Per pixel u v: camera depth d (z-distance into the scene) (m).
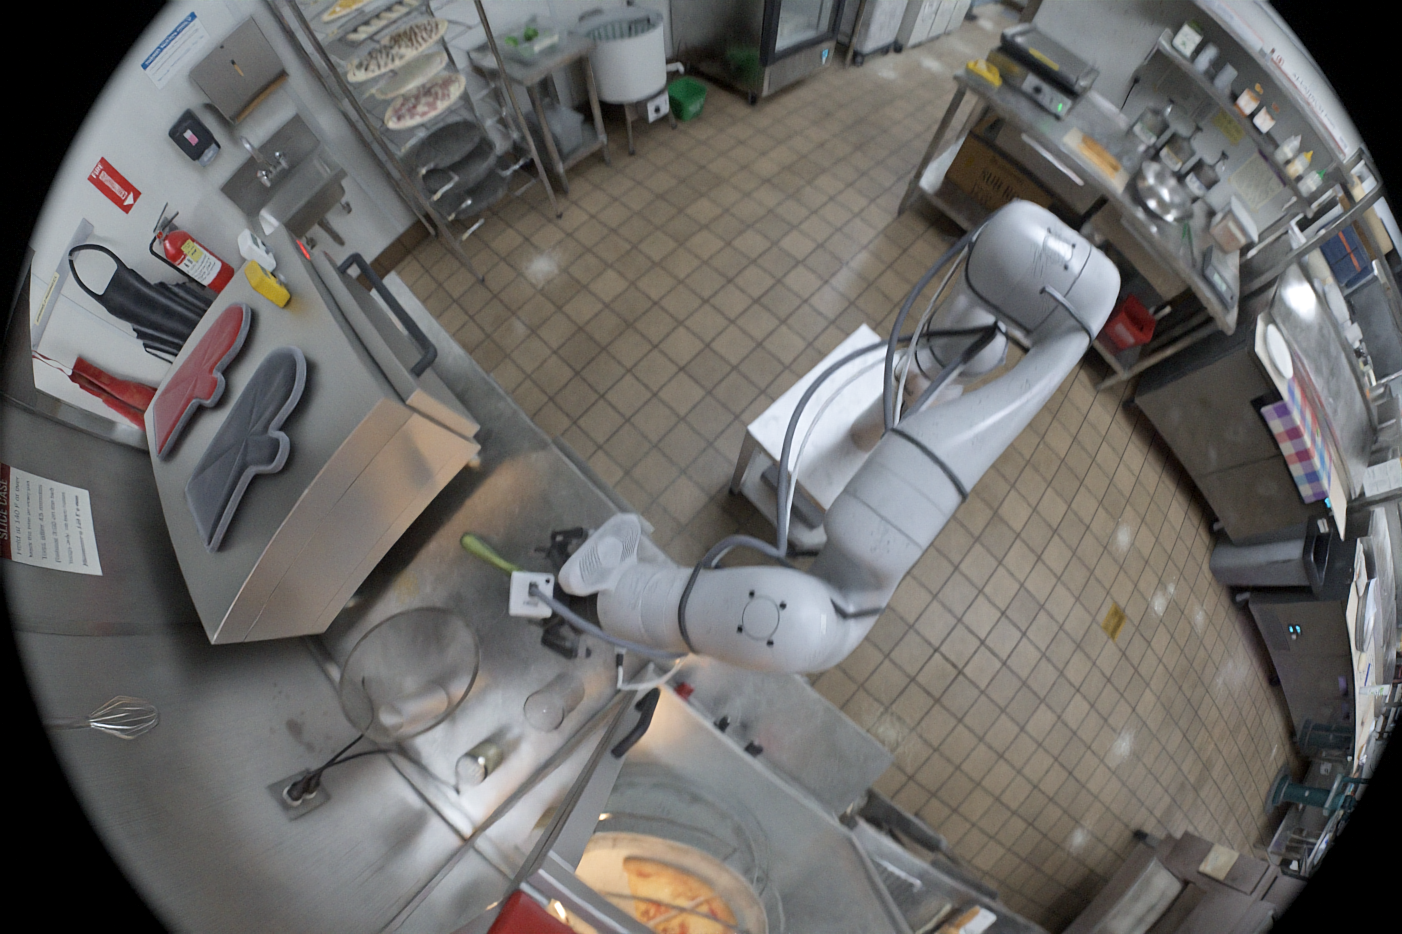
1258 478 1.241
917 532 0.261
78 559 0.254
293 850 0.348
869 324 1.940
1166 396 1.517
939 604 1.691
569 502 0.862
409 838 0.566
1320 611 0.958
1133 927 0.889
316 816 0.441
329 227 1.342
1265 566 1.305
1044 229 0.235
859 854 0.548
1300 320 0.849
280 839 0.344
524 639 0.805
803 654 0.253
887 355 0.348
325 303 0.561
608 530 0.374
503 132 1.882
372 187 1.547
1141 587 1.705
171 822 0.185
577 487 0.868
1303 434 0.889
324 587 0.653
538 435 0.889
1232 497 1.439
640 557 0.843
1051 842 1.433
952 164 1.772
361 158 1.390
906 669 1.636
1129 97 1.131
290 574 0.552
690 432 1.818
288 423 0.516
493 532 0.846
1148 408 1.650
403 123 1.170
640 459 1.791
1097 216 1.258
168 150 0.583
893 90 2.354
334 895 0.339
